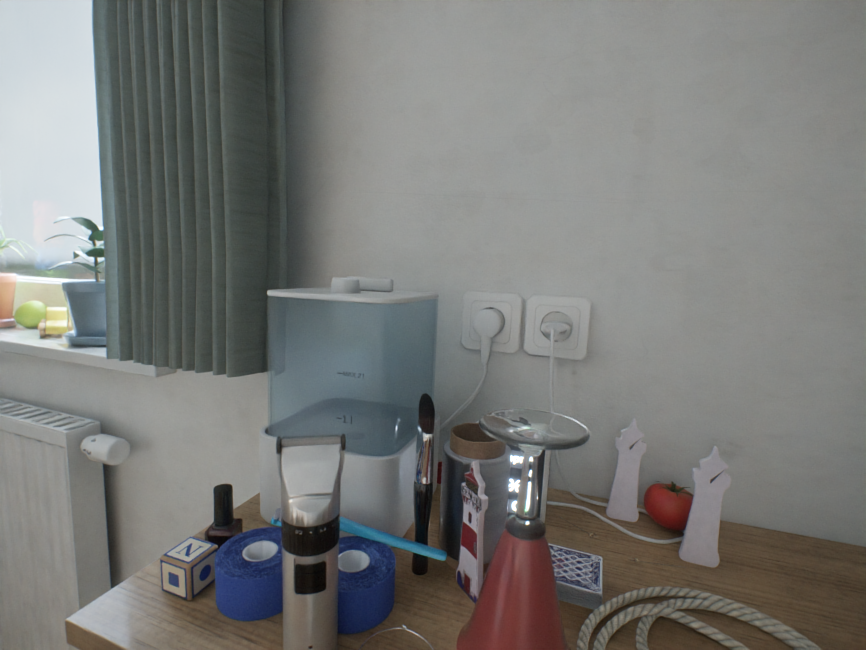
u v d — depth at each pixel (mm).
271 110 594
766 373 505
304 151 680
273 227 616
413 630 352
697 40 494
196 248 608
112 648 326
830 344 482
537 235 576
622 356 556
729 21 482
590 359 570
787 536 501
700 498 440
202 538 457
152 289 637
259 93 580
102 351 856
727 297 511
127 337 661
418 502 407
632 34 515
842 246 469
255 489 784
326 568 303
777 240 489
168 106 585
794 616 379
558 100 550
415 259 637
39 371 962
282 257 601
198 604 368
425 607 377
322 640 307
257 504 527
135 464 885
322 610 304
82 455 835
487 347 576
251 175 583
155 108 595
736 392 517
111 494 921
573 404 583
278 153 607
